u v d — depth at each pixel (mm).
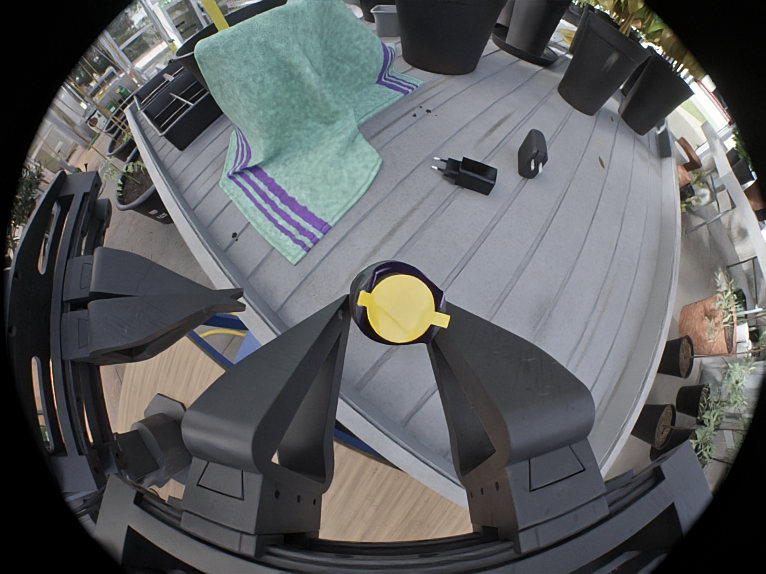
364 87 338
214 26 167
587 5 238
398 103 337
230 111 236
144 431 243
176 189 300
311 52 188
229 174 293
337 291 269
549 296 264
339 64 261
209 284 1060
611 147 334
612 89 251
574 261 277
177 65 419
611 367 240
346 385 238
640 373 207
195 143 339
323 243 281
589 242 279
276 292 270
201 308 86
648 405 785
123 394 329
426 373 249
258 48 149
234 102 208
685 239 1103
